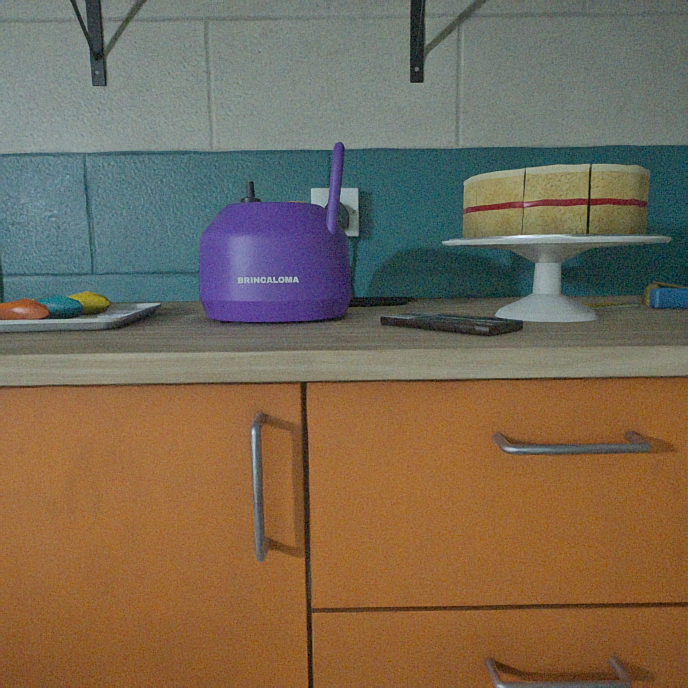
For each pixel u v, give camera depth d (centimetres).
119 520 54.7
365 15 98.3
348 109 100.9
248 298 67.4
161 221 103.8
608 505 54.9
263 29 98.6
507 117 101.3
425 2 98.1
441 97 100.7
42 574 55.6
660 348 50.2
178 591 56.0
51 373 50.1
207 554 55.4
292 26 98.5
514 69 100.0
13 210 103.3
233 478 54.1
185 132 101.3
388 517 54.9
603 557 55.8
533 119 101.4
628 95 100.9
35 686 57.6
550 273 71.5
